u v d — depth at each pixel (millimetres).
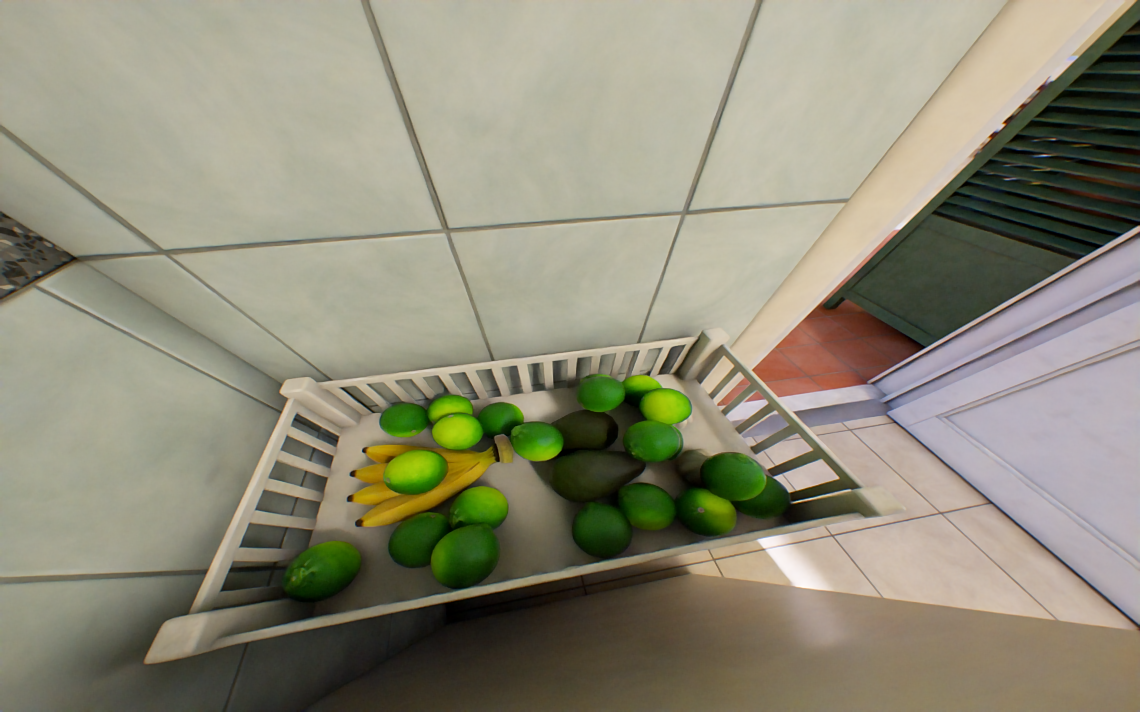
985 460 876
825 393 1178
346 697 325
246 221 222
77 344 215
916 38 196
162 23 144
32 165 178
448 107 187
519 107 192
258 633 202
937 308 1168
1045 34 202
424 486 291
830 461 286
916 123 241
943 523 848
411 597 287
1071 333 700
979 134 266
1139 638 167
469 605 735
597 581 765
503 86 183
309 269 262
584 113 200
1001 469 848
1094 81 793
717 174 250
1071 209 922
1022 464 817
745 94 206
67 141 172
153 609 223
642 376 404
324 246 247
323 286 278
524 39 168
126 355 241
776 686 189
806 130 232
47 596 179
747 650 249
